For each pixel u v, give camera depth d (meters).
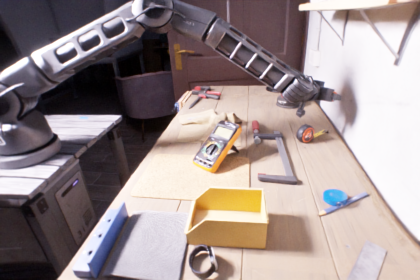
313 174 0.724
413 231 0.545
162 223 0.572
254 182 0.703
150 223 0.571
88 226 0.946
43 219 0.707
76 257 0.501
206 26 0.700
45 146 0.793
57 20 3.775
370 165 0.736
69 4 3.632
